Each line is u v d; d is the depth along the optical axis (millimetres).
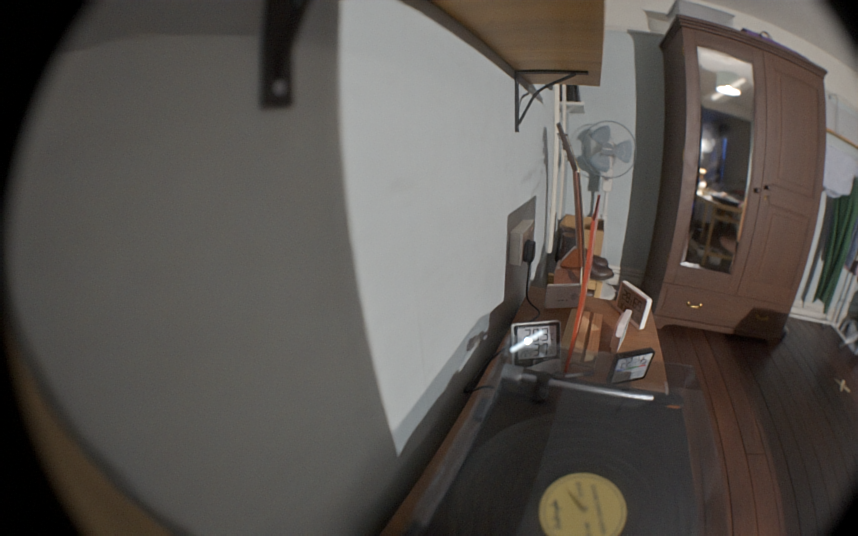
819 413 632
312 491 214
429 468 383
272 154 156
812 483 358
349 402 262
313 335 214
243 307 154
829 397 665
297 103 161
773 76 750
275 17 116
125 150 71
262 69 126
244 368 156
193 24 76
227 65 107
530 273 1085
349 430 264
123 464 65
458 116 375
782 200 1000
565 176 1995
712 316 1463
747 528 410
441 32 293
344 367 251
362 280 260
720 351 1356
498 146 544
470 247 489
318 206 201
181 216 109
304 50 151
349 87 198
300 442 204
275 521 168
